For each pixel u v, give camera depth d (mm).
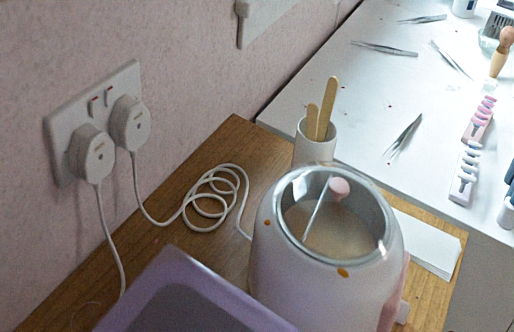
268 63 1018
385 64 1201
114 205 692
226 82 875
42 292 617
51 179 565
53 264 618
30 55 483
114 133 610
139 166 715
